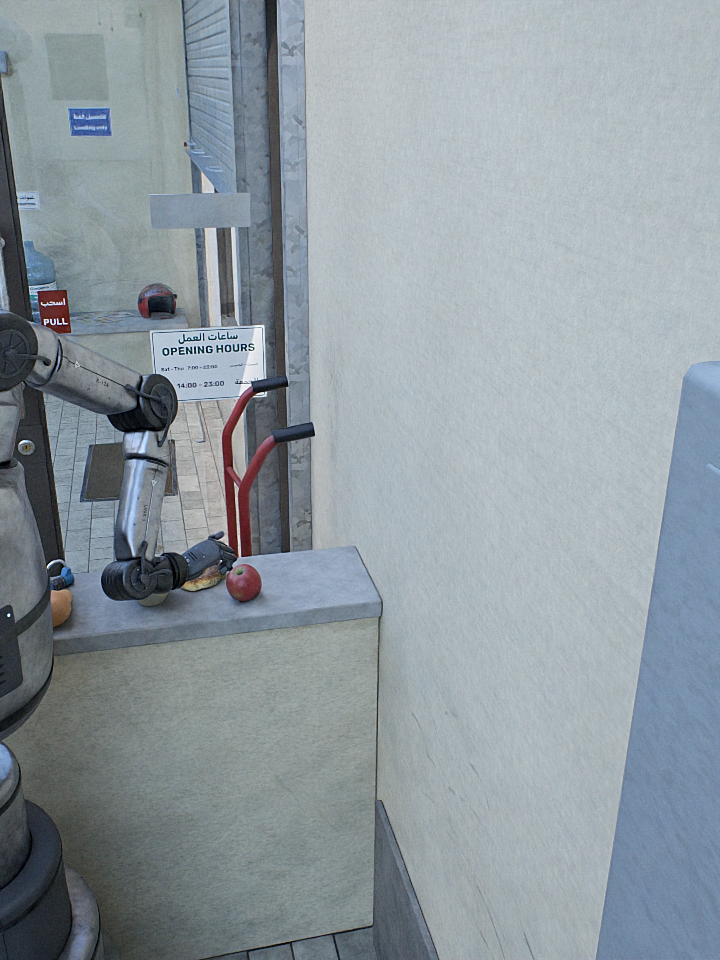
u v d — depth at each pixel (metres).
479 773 1.342
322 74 1.969
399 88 1.438
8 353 1.283
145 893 2.004
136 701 1.813
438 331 1.353
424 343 1.424
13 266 2.287
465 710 1.381
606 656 0.922
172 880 2.008
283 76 2.138
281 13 2.087
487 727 1.291
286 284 2.326
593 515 0.923
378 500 1.804
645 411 0.810
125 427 1.589
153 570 1.547
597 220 0.865
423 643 1.576
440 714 1.512
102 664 1.763
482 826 1.349
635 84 0.781
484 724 1.302
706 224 0.702
